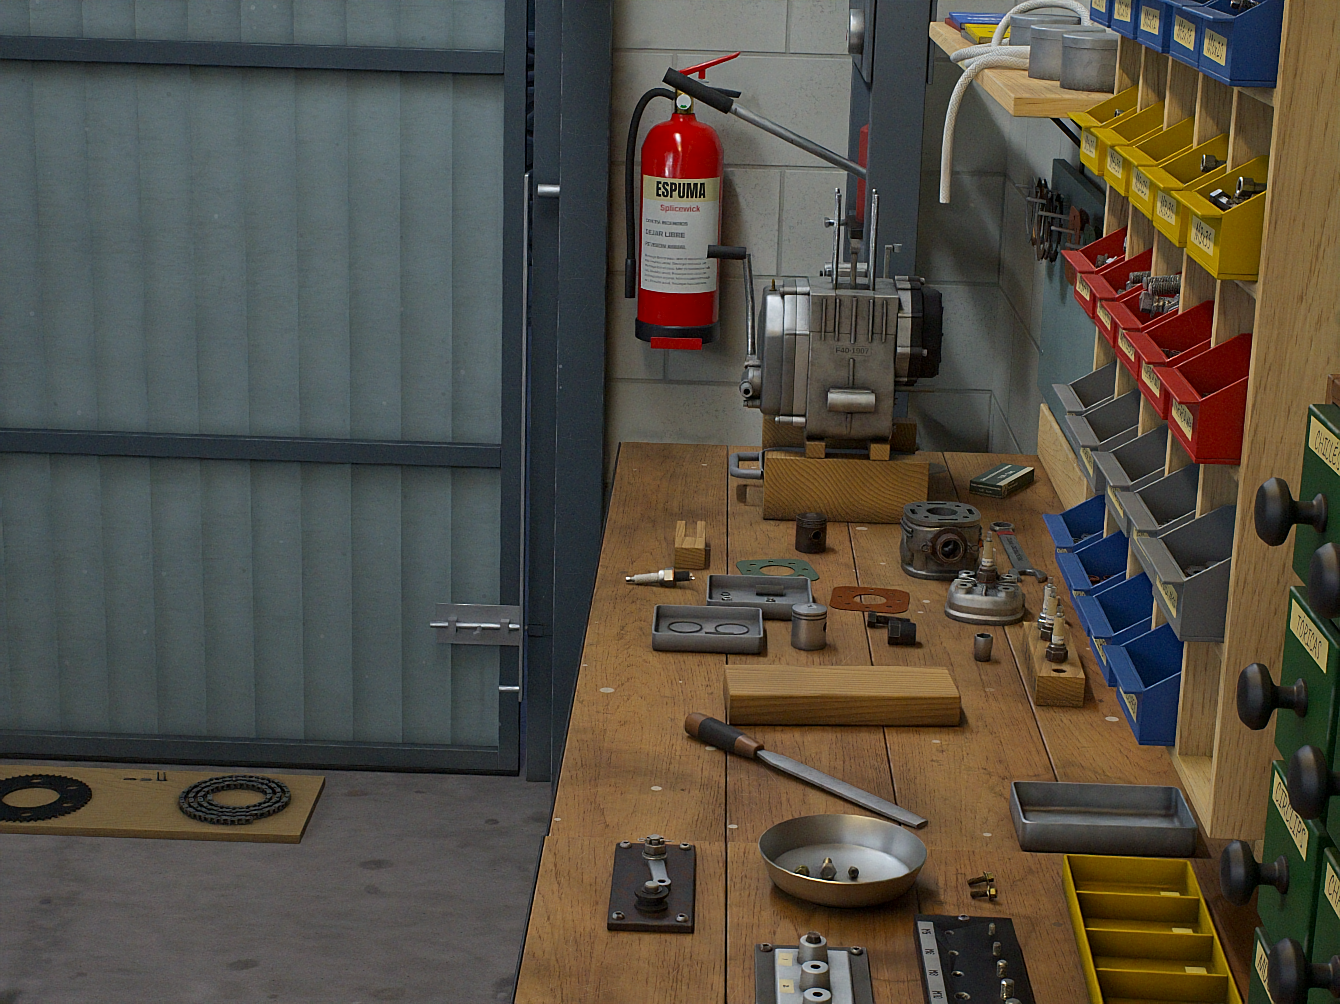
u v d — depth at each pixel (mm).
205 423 4432
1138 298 1845
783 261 4268
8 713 4595
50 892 4016
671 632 2694
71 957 3787
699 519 3166
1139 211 1956
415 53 4207
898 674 2484
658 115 4203
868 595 2863
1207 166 1667
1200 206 1513
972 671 2607
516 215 4279
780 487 3158
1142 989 1817
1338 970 1103
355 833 4289
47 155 4306
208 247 4344
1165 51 1697
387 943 3866
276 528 4484
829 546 3060
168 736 4583
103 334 4392
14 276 4367
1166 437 1874
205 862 4150
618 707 2468
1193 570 1610
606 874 2020
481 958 3824
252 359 4395
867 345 3112
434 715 4577
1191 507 1763
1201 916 1933
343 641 4541
